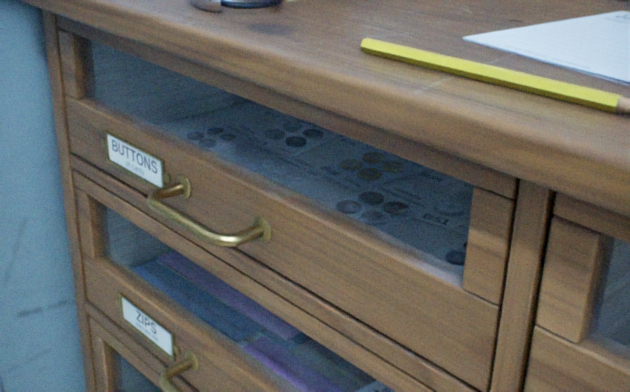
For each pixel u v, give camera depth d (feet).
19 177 2.257
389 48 1.280
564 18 1.628
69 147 2.167
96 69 2.094
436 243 1.648
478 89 1.145
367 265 1.380
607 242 1.055
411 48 1.265
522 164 1.007
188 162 1.726
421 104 1.107
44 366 2.521
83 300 2.364
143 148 1.858
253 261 1.643
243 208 1.616
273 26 1.493
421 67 1.249
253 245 1.625
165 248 2.451
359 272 1.400
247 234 1.543
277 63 1.311
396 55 1.271
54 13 2.017
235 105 2.465
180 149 1.751
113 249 2.316
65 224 2.410
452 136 1.079
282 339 2.021
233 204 1.640
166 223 1.865
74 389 2.633
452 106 1.076
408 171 1.973
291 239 1.523
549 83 1.106
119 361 2.428
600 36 1.462
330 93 1.236
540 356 1.151
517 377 1.190
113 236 2.302
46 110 2.249
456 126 1.069
